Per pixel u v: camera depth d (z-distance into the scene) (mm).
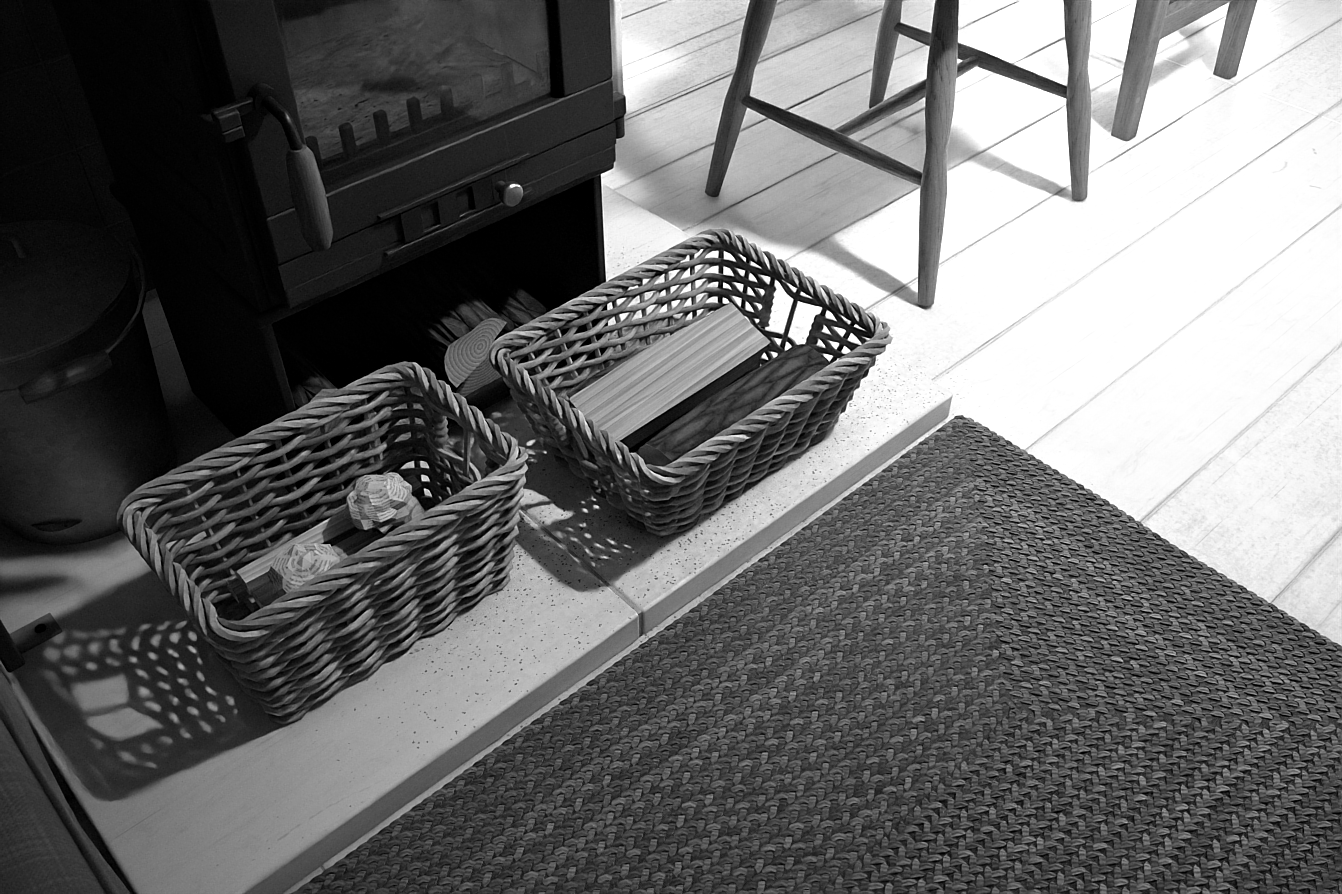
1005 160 1937
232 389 1305
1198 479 1404
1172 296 1667
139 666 1161
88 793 1061
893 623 1240
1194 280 1694
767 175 1904
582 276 1434
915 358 1568
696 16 2338
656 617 1235
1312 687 1182
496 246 1561
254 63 948
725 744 1136
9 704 689
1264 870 1041
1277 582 1289
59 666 1161
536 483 1343
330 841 1043
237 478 1149
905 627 1237
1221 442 1450
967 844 1060
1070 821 1076
